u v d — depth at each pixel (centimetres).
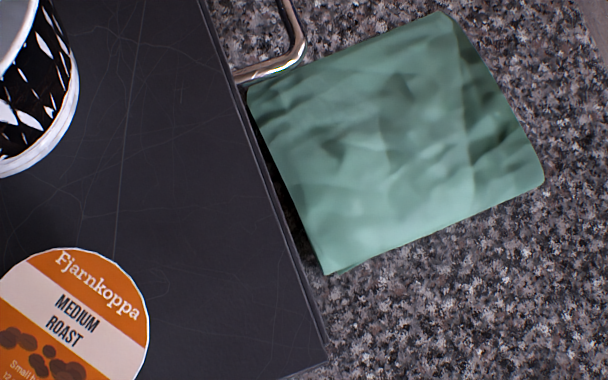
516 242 40.0
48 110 29.4
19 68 25.1
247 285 31.8
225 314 31.5
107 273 27.2
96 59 33.2
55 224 32.0
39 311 27.0
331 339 38.9
